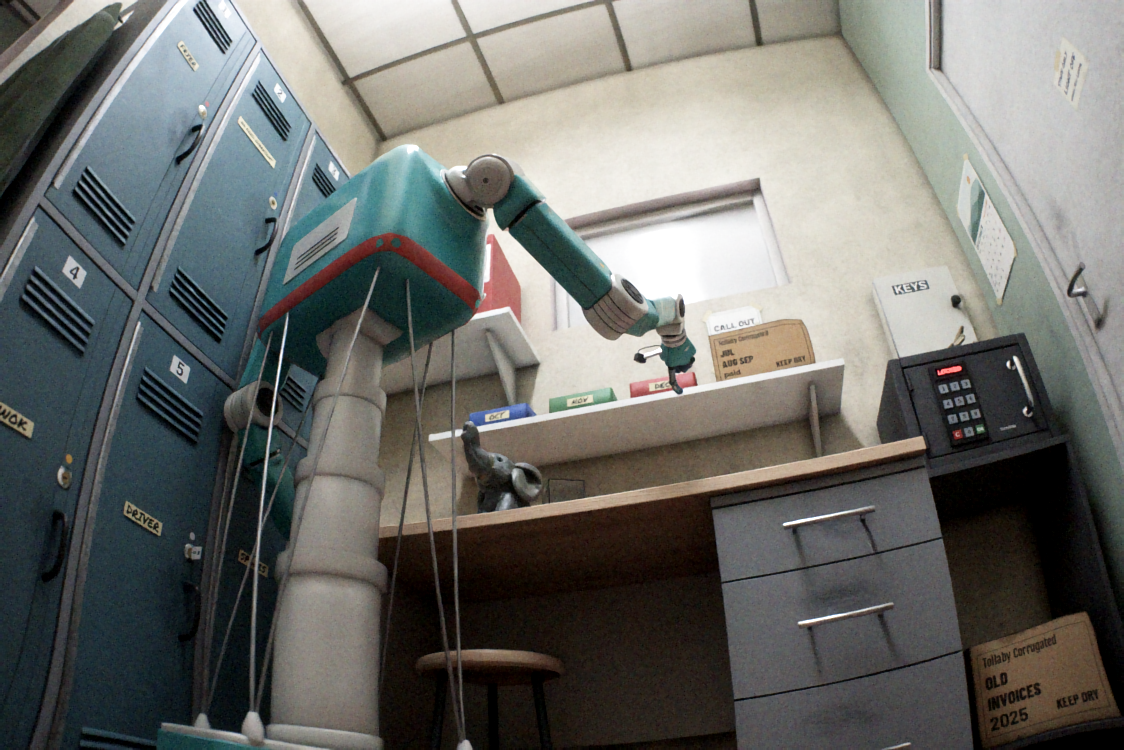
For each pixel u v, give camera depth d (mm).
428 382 2359
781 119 2571
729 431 1970
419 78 2963
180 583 1053
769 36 2812
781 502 1252
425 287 1148
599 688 1662
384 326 1193
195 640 1047
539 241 1227
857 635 1086
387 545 1469
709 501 1325
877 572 1130
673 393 1801
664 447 2021
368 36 2738
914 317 1899
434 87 3014
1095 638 1109
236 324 1363
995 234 1722
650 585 1765
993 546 1578
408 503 2169
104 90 980
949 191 2039
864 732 994
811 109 2559
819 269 2173
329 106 2798
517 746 1634
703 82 2812
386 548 1485
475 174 1203
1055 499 1391
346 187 1261
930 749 935
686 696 1591
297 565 921
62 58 924
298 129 1707
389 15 2659
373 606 952
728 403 1836
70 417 876
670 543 1520
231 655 1130
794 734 1032
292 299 1185
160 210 1153
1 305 753
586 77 3017
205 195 1300
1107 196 1083
